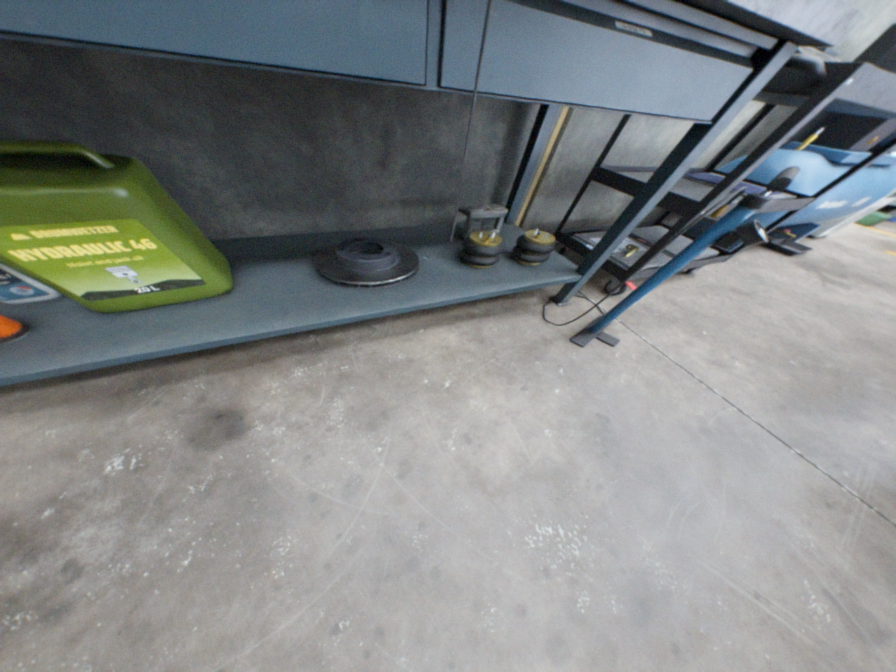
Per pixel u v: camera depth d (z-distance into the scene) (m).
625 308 0.854
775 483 0.674
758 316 1.234
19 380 0.496
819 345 1.122
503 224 1.239
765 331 1.153
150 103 0.610
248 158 0.762
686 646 0.453
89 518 0.487
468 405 0.738
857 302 1.446
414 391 0.752
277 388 0.713
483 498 0.579
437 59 0.311
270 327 0.633
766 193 0.514
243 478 0.558
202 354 0.763
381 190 0.983
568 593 0.485
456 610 0.454
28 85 0.535
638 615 0.474
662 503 0.611
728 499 0.634
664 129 1.197
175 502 0.517
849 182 1.349
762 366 0.988
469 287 0.842
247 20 0.239
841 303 1.417
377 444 0.637
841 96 0.569
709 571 0.531
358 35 0.270
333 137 0.789
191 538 0.483
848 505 0.654
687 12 0.355
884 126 1.154
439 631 0.435
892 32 1.000
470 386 0.784
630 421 0.758
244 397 0.685
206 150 0.715
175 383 0.692
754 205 0.524
